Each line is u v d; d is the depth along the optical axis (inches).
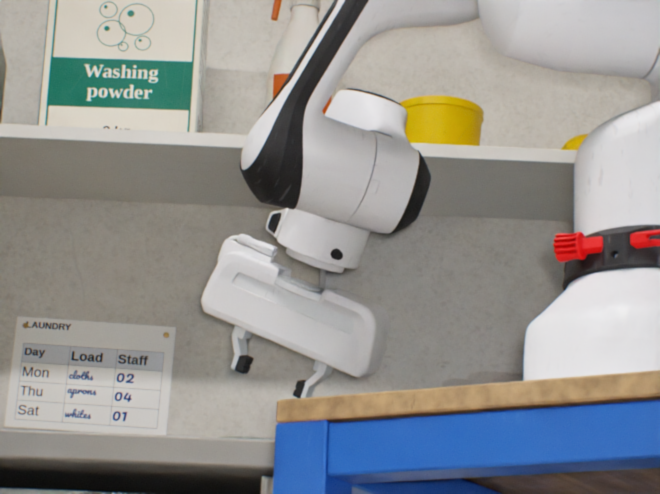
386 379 96.89
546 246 99.36
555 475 54.44
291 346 75.21
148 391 96.09
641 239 50.21
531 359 48.49
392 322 97.81
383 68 102.02
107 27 94.41
